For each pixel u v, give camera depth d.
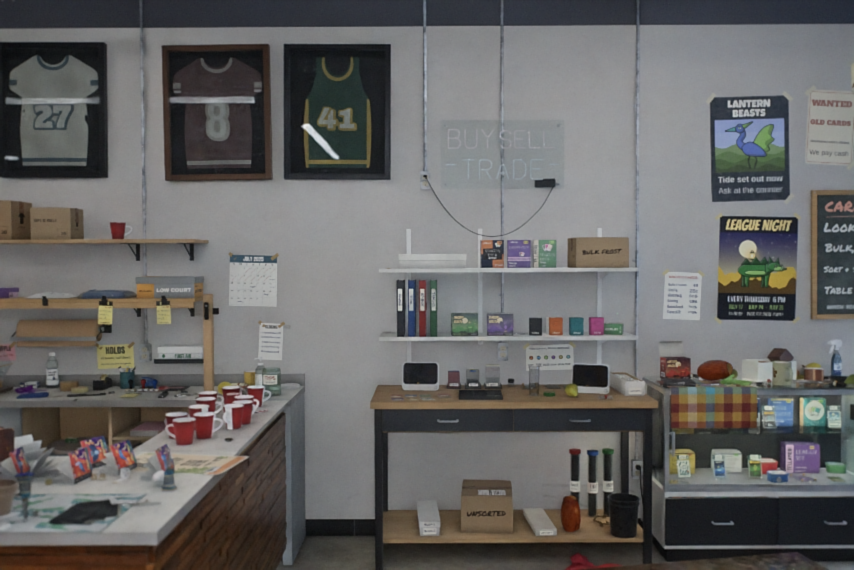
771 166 4.870
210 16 4.857
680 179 4.875
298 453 4.696
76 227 4.739
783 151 4.867
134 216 4.896
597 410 4.332
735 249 4.885
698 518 4.421
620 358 4.911
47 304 4.609
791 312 4.895
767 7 4.842
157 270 4.905
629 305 4.900
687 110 4.862
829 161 4.864
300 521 4.757
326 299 4.907
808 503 4.416
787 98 4.855
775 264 4.887
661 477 4.715
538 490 4.938
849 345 4.903
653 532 4.661
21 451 2.861
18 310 4.916
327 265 4.900
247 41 4.860
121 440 4.614
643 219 4.884
